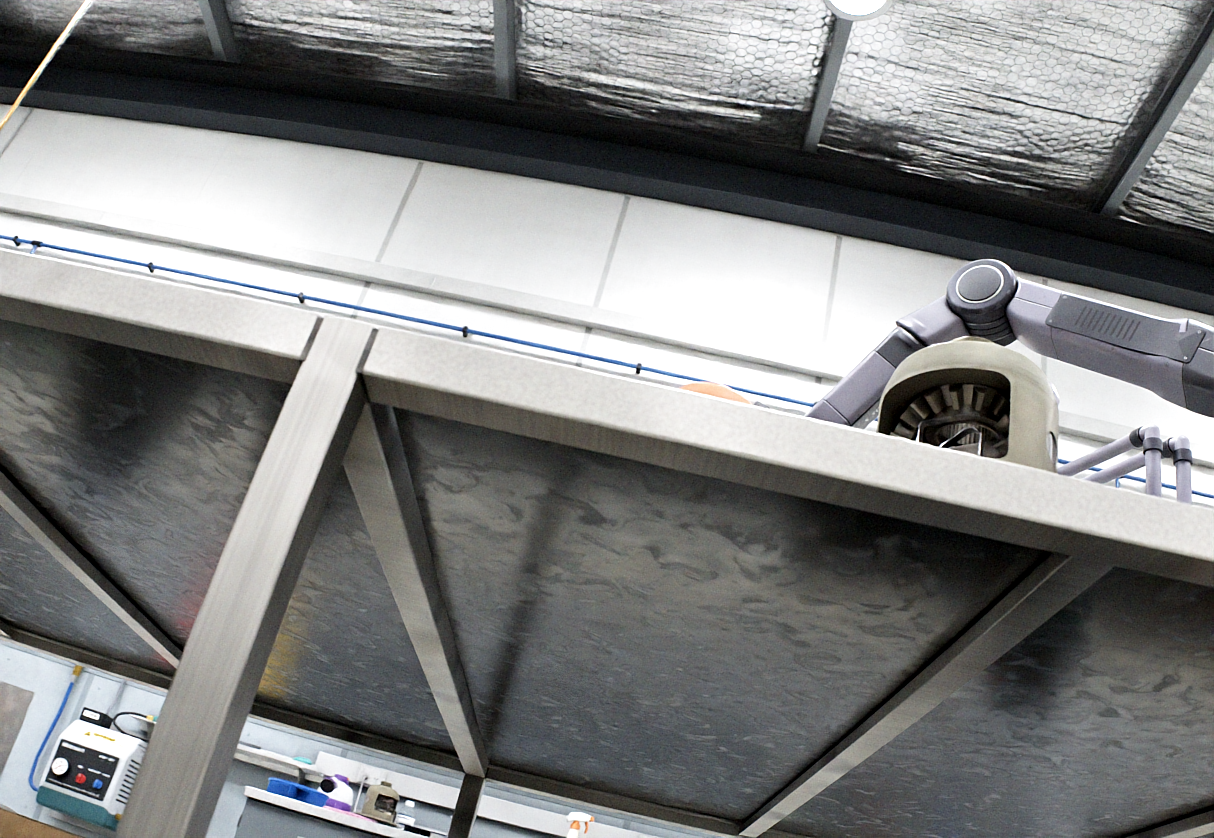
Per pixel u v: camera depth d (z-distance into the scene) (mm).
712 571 694
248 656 456
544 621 866
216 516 836
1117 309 1065
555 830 4295
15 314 560
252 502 490
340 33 5895
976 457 514
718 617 766
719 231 5871
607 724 1129
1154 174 5548
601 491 627
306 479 497
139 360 620
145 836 415
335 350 531
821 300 5671
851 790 1161
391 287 5619
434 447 628
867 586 659
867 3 4642
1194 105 5076
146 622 1225
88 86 6193
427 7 5637
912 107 5550
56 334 616
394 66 6085
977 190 5642
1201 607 581
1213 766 833
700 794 1360
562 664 964
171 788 426
